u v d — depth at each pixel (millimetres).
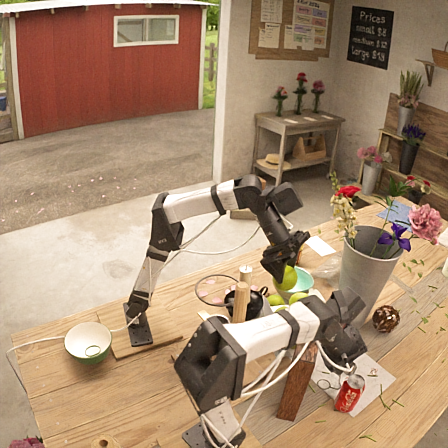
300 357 785
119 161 4757
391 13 3511
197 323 1208
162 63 6437
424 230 960
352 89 4357
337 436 854
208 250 3142
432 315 1266
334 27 4155
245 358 534
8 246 2971
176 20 6138
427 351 1110
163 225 917
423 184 3110
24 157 4822
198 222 3527
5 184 4046
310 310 675
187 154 5078
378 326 1146
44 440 772
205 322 581
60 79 5484
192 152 5156
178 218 927
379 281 1063
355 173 4706
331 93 4654
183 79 6848
